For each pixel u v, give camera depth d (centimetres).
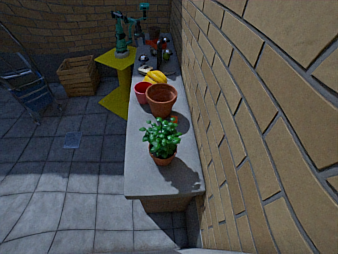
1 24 104.2
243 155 38.3
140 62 125.1
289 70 21.6
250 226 33.1
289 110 22.5
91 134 161.7
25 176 126.1
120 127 170.0
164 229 113.7
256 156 32.7
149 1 150.8
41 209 111.4
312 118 18.3
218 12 45.1
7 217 107.9
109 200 123.6
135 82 108.8
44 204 113.7
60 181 127.2
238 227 38.3
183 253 58.7
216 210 55.4
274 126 26.6
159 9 159.1
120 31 129.7
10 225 105.2
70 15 150.2
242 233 35.9
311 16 18.0
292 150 22.0
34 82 141.7
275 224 24.8
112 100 191.4
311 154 18.6
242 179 38.4
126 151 77.0
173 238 109.3
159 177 70.5
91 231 106.1
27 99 145.8
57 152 144.6
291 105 22.0
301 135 20.2
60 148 147.7
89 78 176.6
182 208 116.3
